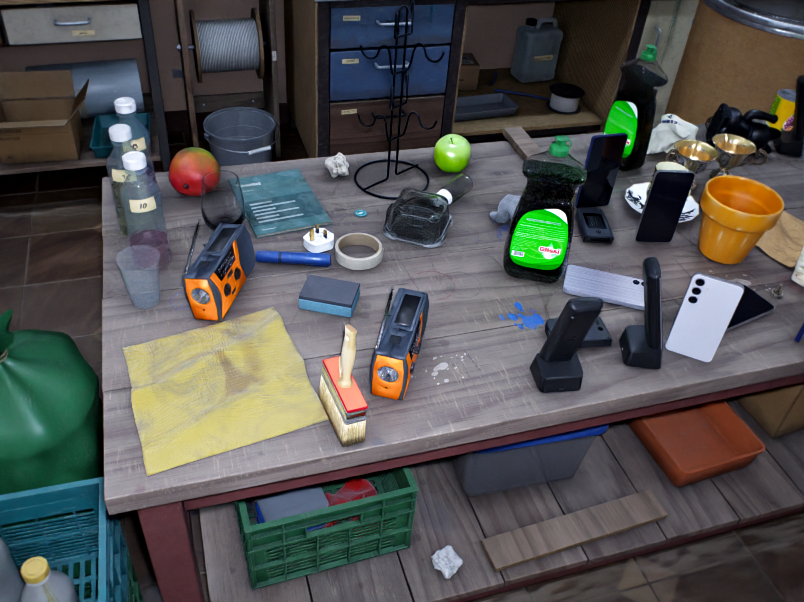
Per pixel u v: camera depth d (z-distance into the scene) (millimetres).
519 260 1311
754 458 1723
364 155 1647
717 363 1199
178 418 1039
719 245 1384
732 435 1790
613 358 1192
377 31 2537
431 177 1592
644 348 1163
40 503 1315
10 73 2601
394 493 1396
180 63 3059
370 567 1493
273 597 1431
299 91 2919
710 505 1661
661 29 2861
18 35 2262
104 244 1338
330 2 2428
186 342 1156
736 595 1712
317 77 2581
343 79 2612
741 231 1336
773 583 1741
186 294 1167
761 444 1710
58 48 2883
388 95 2702
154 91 2523
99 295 2380
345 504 1371
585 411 1120
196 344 1154
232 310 1222
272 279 1291
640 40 2866
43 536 1374
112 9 2295
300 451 1010
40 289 2384
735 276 1386
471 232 1442
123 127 1250
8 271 2443
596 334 1203
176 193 1481
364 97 2680
